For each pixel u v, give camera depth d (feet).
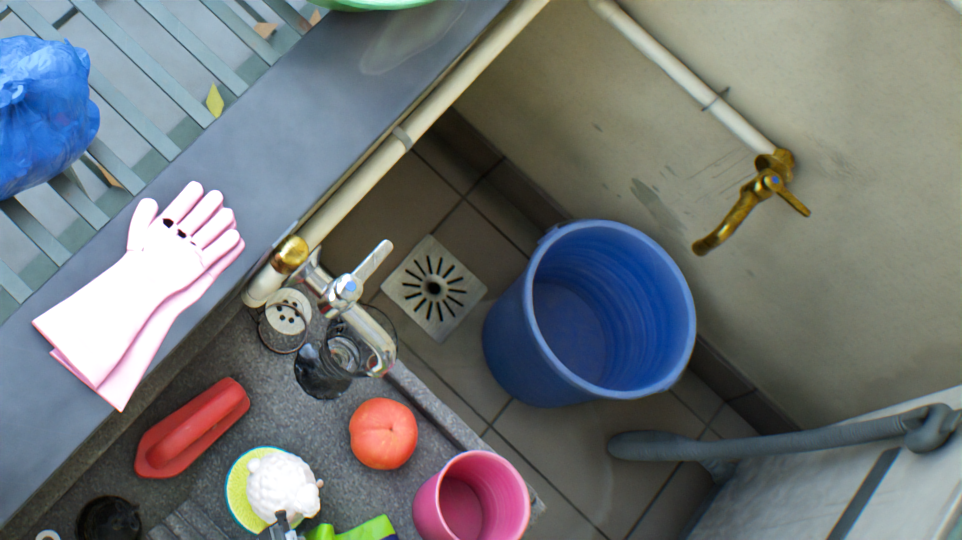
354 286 4.749
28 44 4.914
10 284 4.962
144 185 5.203
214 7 5.548
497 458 5.525
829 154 6.810
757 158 6.980
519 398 8.432
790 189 7.156
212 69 5.442
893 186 6.654
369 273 4.799
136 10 8.913
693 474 8.516
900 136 6.428
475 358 8.529
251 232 5.208
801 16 6.379
